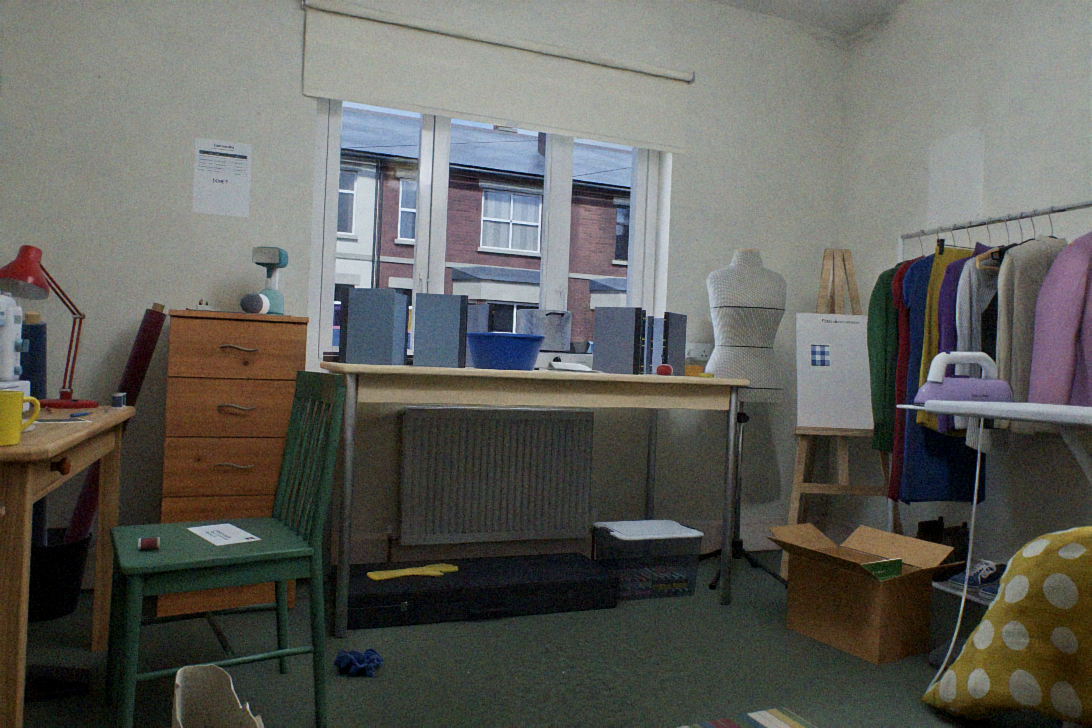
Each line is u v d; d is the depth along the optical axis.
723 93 3.875
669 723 1.985
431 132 3.488
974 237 3.347
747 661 2.434
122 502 2.932
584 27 3.599
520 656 2.396
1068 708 1.796
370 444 3.263
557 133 3.531
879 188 3.876
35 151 2.821
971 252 2.963
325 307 3.329
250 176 3.083
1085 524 2.852
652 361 3.552
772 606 3.019
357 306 2.565
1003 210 3.222
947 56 3.520
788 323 4.030
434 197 3.484
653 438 3.608
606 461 3.660
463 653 2.401
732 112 3.895
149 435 2.963
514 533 3.392
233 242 3.064
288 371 2.734
